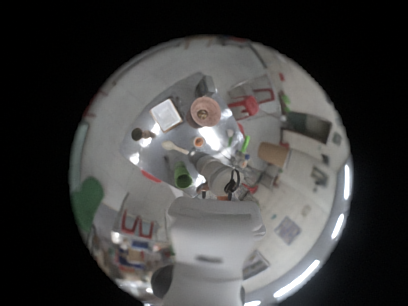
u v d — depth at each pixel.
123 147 0.190
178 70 0.315
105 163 0.420
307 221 0.873
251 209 0.135
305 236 0.685
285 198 1.750
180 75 0.386
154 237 1.657
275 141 2.235
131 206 0.923
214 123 0.309
